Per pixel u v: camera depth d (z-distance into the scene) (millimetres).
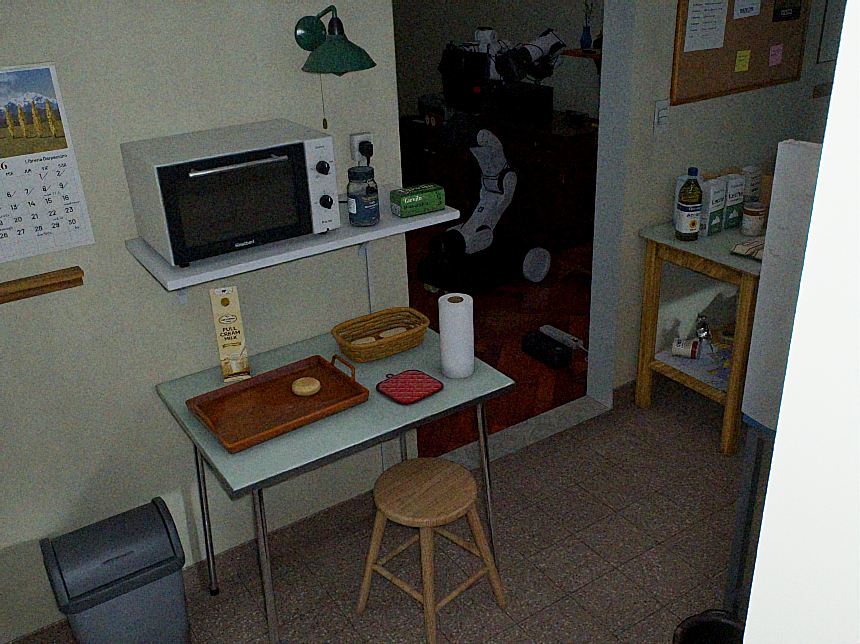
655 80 2971
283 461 1923
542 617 2447
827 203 217
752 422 2004
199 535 2555
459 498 2255
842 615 248
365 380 2257
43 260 2031
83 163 2006
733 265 2845
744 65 3187
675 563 2629
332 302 2534
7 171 1918
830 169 213
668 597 2498
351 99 2339
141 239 2119
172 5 1996
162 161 1818
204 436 2036
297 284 2445
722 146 3299
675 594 2508
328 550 2755
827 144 212
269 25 2141
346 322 2438
